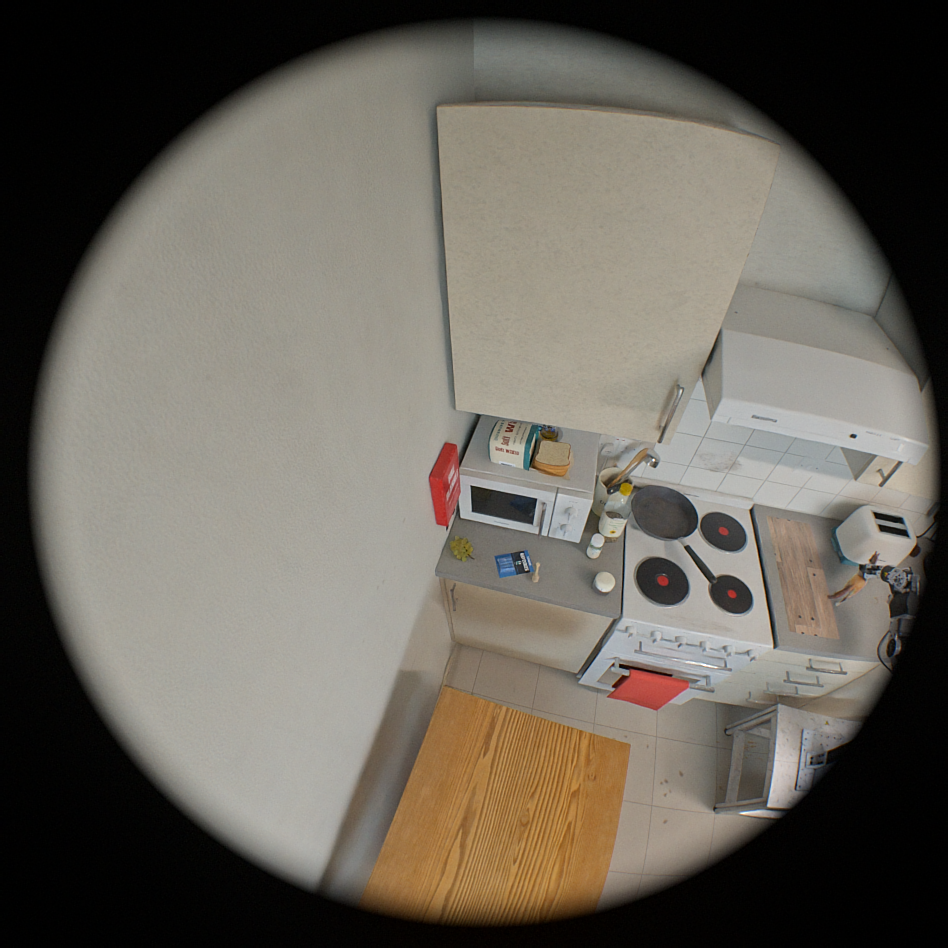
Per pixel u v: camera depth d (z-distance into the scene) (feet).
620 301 2.632
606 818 2.644
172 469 1.096
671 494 4.994
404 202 2.125
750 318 2.765
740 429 4.257
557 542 4.600
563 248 2.480
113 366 0.859
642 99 2.466
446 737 3.064
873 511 4.073
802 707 5.043
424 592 4.140
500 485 4.145
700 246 2.242
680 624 3.972
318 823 2.428
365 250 1.868
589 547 4.353
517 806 2.724
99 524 0.889
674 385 2.975
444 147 2.203
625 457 5.007
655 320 2.659
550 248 2.501
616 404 3.240
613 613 4.021
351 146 1.552
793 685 4.524
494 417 4.820
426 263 2.605
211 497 1.264
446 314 3.193
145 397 0.968
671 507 4.952
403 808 2.710
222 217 1.063
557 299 2.739
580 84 2.501
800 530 4.647
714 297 2.434
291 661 1.897
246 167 1.086
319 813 2.430
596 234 2.365
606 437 4.730
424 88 1.989
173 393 1.053
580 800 2.739
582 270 2.550
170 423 1.062
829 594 4.046
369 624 2.826
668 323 2.648
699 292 2.440
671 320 2.627
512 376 3.305
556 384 3.251
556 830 2.605
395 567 3.145
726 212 2.065
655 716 5.847
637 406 3.201
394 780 4.300
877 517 4.112
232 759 1.511
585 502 3.992
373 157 1.729
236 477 1.363
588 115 1.909
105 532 0.909
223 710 1.441
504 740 3.048
